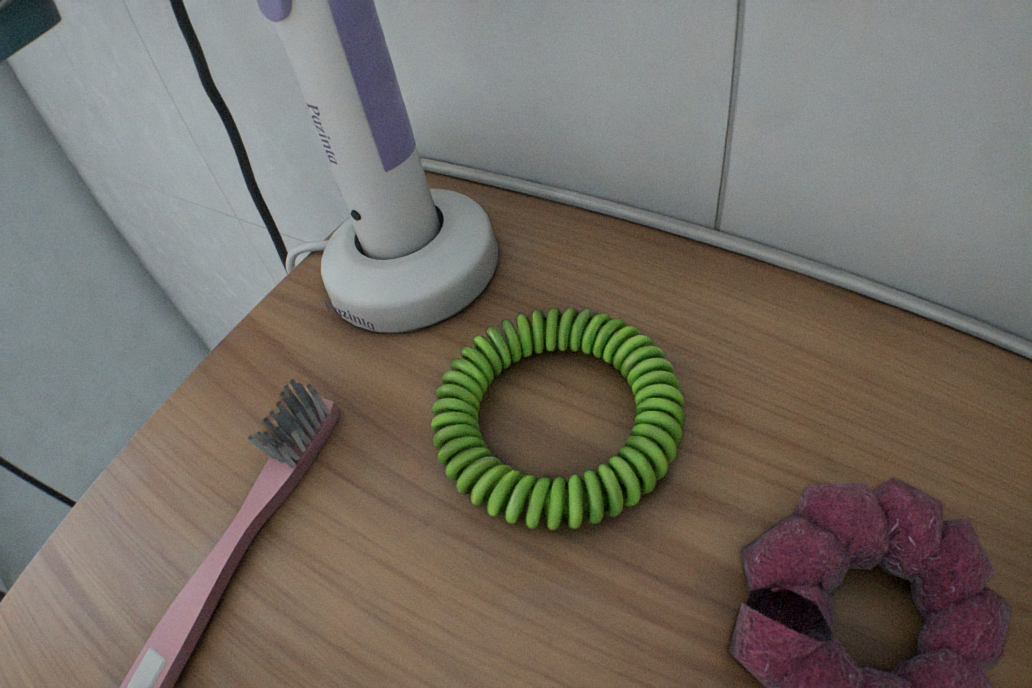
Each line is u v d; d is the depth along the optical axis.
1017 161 0.120
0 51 0.229
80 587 0.152
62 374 0.763
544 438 0.167
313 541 0.156
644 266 0.205
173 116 0.381
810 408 0.159
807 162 0.165
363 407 0.183
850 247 0.177
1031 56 0.098
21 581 0.155
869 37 0.124
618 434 0.164
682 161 0.193
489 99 0.219
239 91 0.308
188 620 0.136
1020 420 0.141
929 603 0.106
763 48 0.145
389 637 0.136
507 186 0.244
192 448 0.183
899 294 0.174
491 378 0.174
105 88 0.413
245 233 0.471
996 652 0.089
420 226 0.192
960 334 0.165
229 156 0.379
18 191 0.612
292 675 0.131
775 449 0.153
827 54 0.135
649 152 0.198
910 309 0.172
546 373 0.181
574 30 0.175
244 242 0.489
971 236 0.145
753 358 0.173
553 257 0.215
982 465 0.136
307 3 0.126
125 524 0.166
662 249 0.210
